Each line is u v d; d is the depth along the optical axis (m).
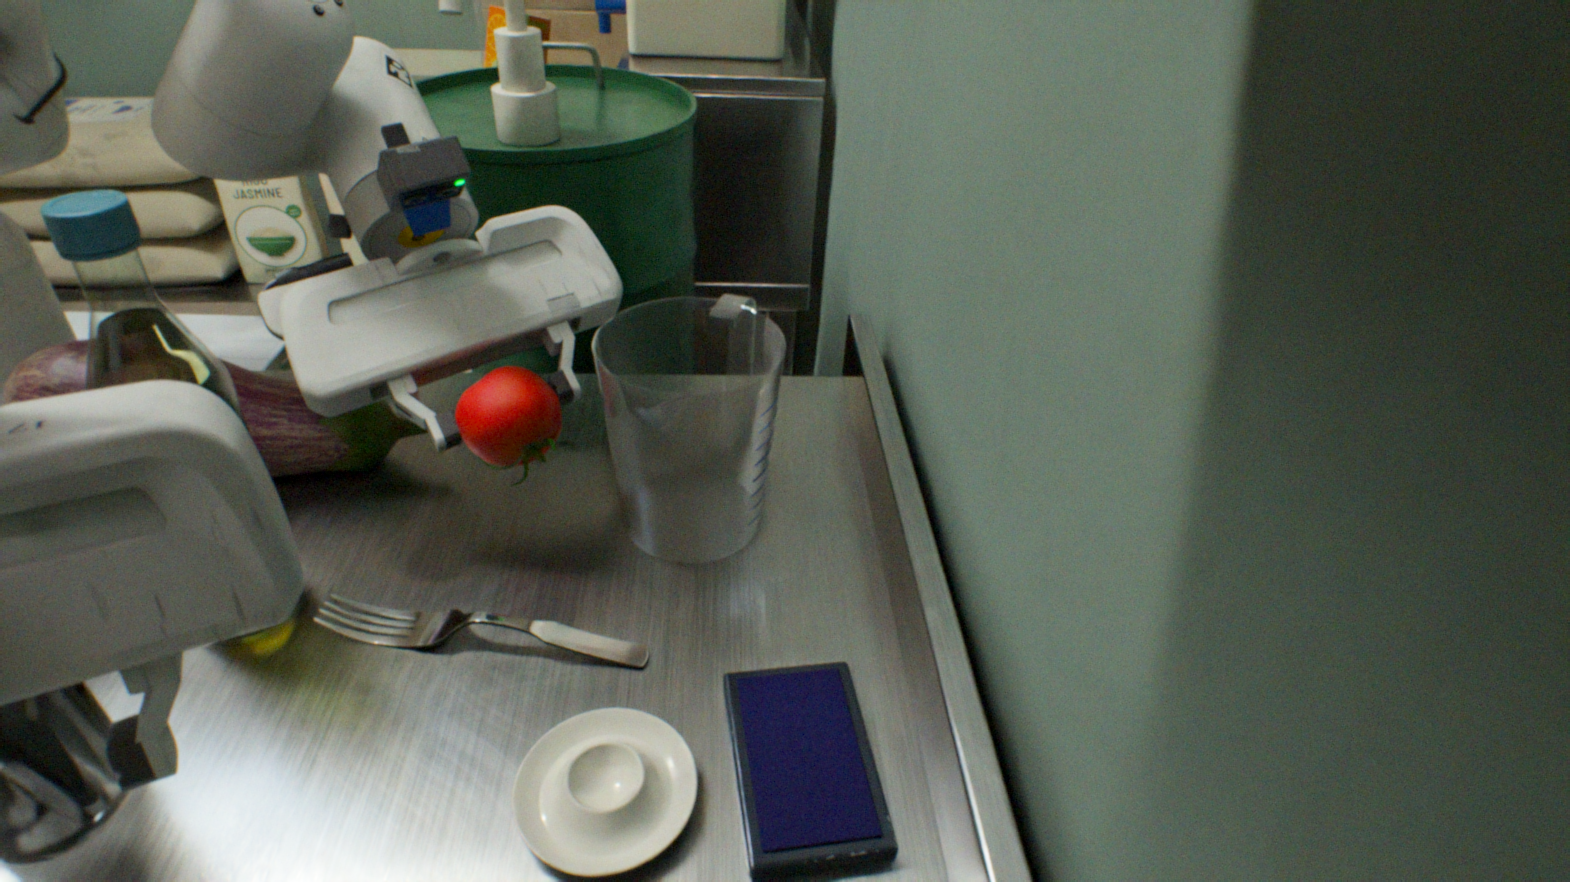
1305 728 0.197
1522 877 0.140
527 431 0.487
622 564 0.533
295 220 2.140
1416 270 0.166
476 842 0.385
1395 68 0.170
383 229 0.508
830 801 0.396
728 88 0.976
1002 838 0.337
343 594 0.500
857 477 0.614
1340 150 0.187
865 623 0.504
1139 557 0.279
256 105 0.452
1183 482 0.252
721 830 0.397
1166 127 0.262
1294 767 0.201
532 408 0.487
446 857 0.379
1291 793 0.201
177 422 0.222
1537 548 0.140
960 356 0.488
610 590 0.515
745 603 0.512
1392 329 0.172
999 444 0.419
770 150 1.015
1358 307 0.182
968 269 0.472
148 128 2.001
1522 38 0.142
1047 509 0.357
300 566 0.266
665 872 0.379
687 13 0.993
